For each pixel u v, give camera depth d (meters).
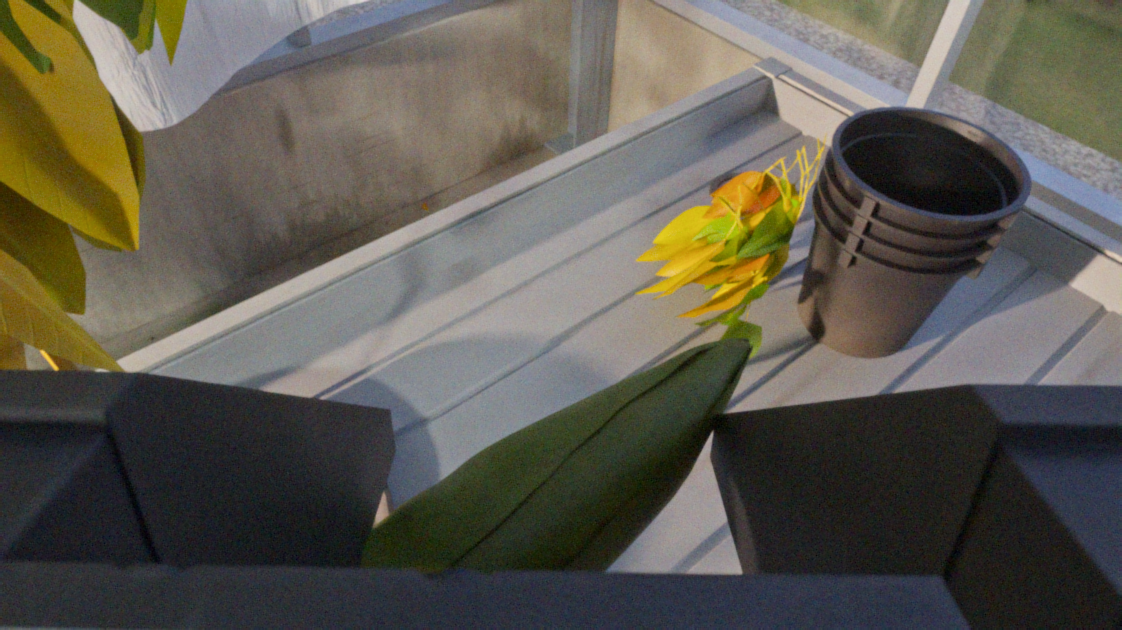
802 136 0.795
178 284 1.570
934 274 0.482
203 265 1.582
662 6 1.663
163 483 0.060
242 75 1.395
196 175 1.447
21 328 0.197
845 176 0.479
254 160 1.509
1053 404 0.054
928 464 0.062
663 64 1.736
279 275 1.690
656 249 0.649
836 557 0.082
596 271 0.642
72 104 0.179
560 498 0.126
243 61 1.224
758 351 0.584
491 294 0.621
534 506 0.126
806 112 0.781
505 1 1.674
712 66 1.616
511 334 0.592
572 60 1.907
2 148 0.169
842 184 0.493
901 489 0.067
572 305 0.614
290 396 0.089
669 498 0.138
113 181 0.193
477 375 0.563
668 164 0.750
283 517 0.087
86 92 0.179
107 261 1.436
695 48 1.632
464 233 0.629
